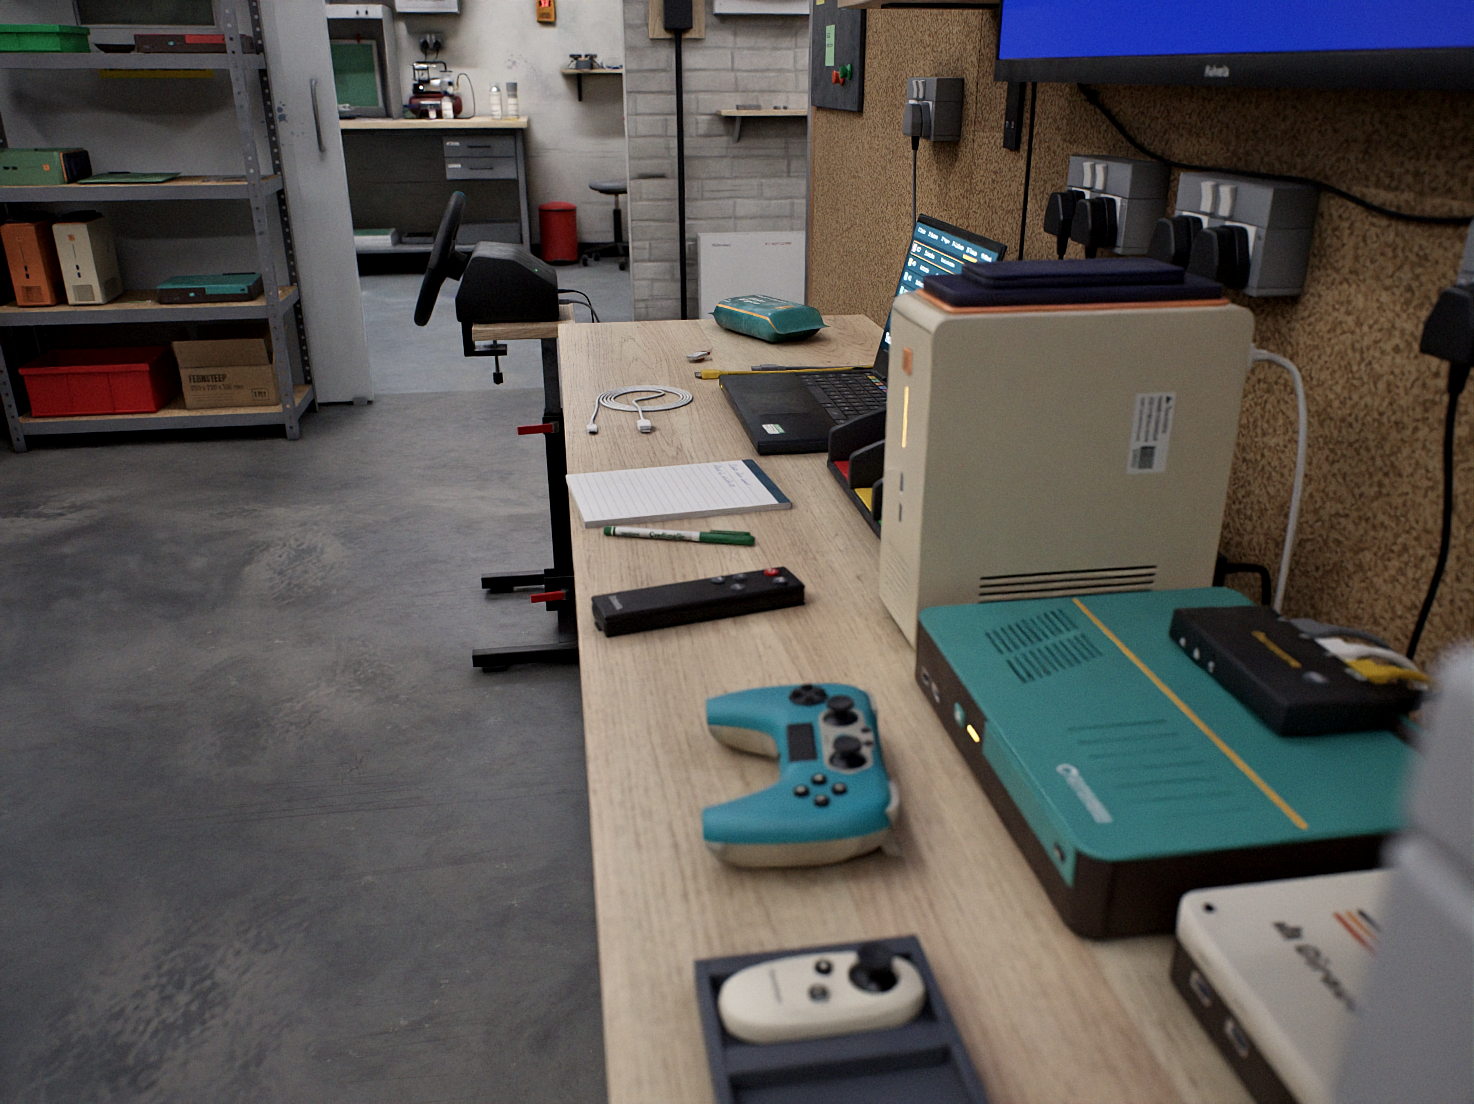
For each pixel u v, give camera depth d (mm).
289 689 2401
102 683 2424
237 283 3912
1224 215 978
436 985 1624
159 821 1979
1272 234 933
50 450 3912
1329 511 939
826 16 2422
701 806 710
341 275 4273
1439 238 805
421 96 7250
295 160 4105
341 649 2567
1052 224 1253
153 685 2416
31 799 2038
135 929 1730
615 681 855
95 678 2444
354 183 7540
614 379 1692
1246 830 594
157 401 3988
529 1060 1501
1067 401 823
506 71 7438
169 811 2005
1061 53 1156
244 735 2235
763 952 569
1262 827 597
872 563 1060
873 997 529
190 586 2880
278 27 3943
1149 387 829
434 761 2151
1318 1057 467
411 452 3893
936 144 1827
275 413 3982
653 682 854
